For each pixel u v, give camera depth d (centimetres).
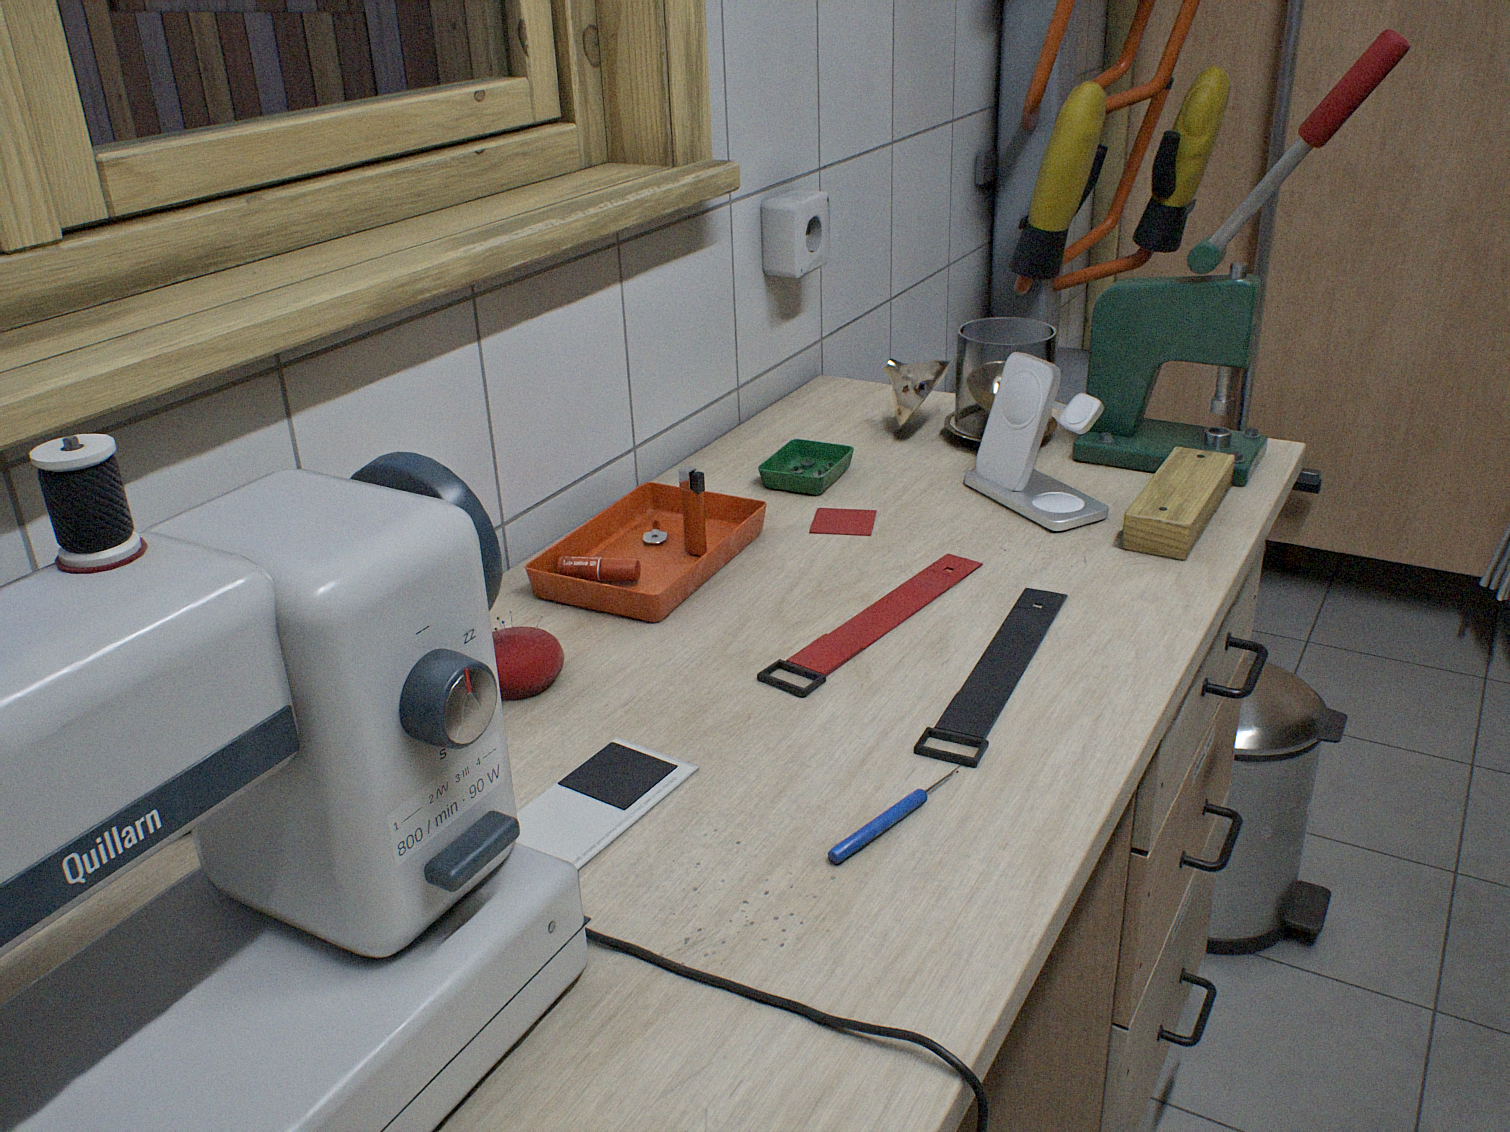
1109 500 125.1
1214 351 126.0
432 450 105.4
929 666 98.9
